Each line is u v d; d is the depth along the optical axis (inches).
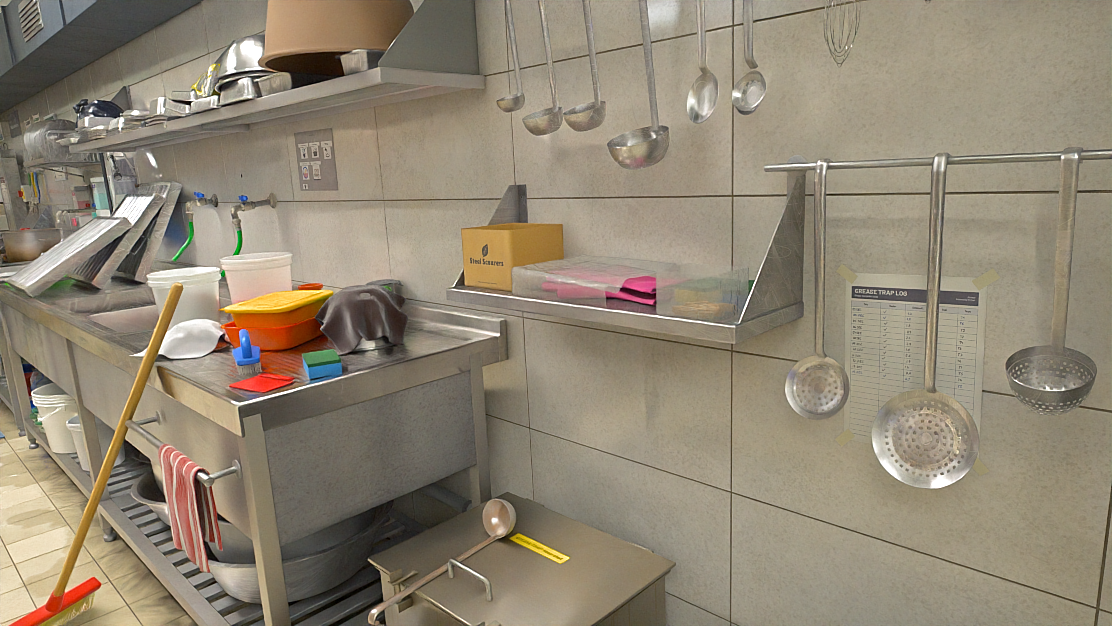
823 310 44.68
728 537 56.87
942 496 44.53
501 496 68.81
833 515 50.04
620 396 62.41
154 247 127.61
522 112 64.59
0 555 98.84
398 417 63.47
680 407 57.91
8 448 141.04
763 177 49.14
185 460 56.91
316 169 93.39
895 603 48.00
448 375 66.92
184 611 83.64
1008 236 39.46
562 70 60.29
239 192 112.48
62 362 102.02
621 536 65.50
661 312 46.72
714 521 57.57
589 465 66.82
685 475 58.84
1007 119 38.51
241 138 108.28
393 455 63.54
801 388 47.09
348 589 75.55
